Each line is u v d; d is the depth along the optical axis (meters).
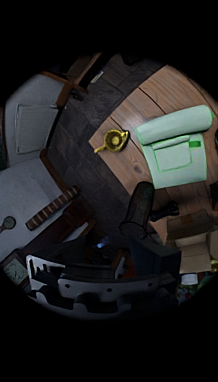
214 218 0.232
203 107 0.100
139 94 0.190
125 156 0.316
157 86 0.154
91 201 1.727
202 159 0.192
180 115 0.138
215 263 0.224
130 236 0.112
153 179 0.303
